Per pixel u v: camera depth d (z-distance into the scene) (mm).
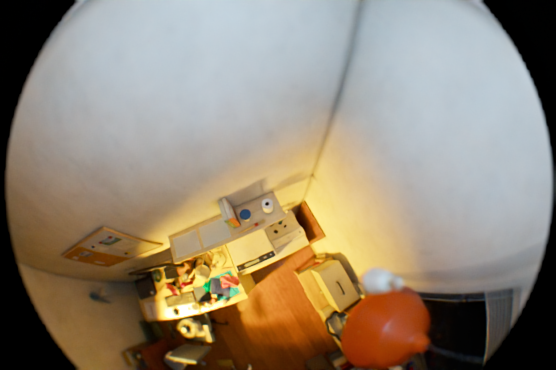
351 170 756
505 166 100
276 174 959
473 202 216
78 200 307
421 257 451
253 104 479
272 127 612
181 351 872
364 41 335
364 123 545
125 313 1143
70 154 196
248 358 1372
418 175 399
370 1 202
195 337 1191
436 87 223
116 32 99
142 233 766
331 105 640
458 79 152
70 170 221
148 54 196
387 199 583
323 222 1422
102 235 529
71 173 229
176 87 307
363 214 791
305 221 1837
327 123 746
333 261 1262
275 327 1656
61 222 264
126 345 706
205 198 812
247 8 210
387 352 207
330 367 1211
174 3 127
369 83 426
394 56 283
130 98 249
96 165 299
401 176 473
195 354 868
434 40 146
